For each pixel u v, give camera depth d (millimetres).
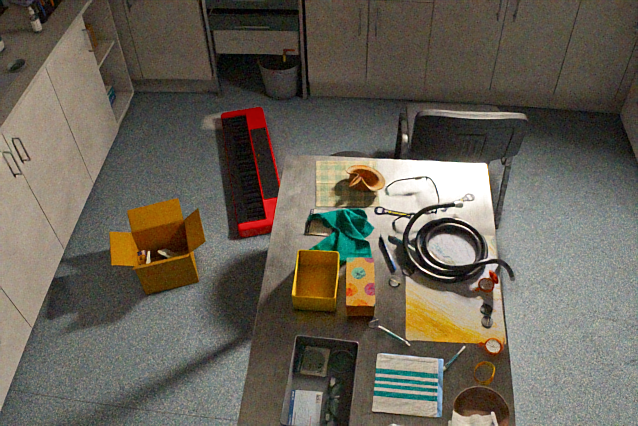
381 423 1410
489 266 1711
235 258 2871
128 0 3196
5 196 2274
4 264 2284
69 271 2835
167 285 2734
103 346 2557
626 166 3229
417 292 1660
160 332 2604
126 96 3579
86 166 3003
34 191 2501
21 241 2411
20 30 2679
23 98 2334
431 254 1726
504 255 2841
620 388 2347
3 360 2279
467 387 1464
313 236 1805
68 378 2450
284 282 1696
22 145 2320
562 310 2621
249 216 2957
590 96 3396
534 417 2289
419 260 1734
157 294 2740
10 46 2586
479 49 3245
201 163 3316
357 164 2004
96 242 2955
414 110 2826
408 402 1440
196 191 3173
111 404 2372
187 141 3442
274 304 1647
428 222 1808
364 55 3358
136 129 3530
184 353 2533
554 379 2396
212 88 3722
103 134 3186
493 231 1799
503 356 1518
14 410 2343
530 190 3121
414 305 1632
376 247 1771
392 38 3253
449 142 2446
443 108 2879
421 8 3090
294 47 3395
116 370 2478
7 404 2361
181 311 2676
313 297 1578
